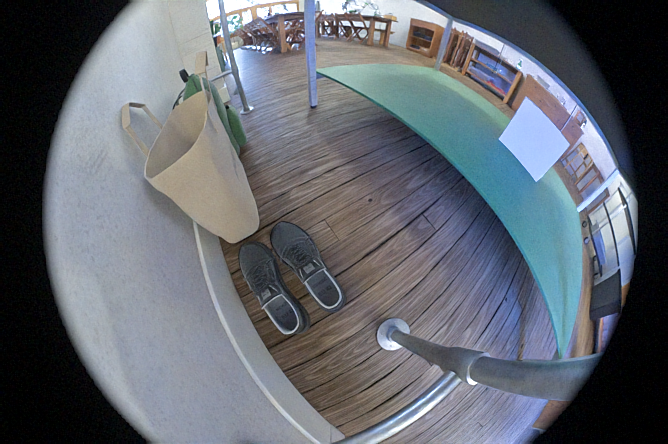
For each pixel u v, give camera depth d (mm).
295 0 3567
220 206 322
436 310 413
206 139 224
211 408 79
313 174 630
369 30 2255
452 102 607
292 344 364
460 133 461
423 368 326
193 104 341
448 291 440
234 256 470
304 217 545
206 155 234
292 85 1075
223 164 297
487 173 377
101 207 71
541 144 316
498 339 332
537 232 290
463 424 161
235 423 84
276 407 186
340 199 582
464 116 544
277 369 308
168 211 271
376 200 586
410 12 2146
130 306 78
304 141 722
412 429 202
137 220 156
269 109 879
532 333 299
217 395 111
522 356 258
